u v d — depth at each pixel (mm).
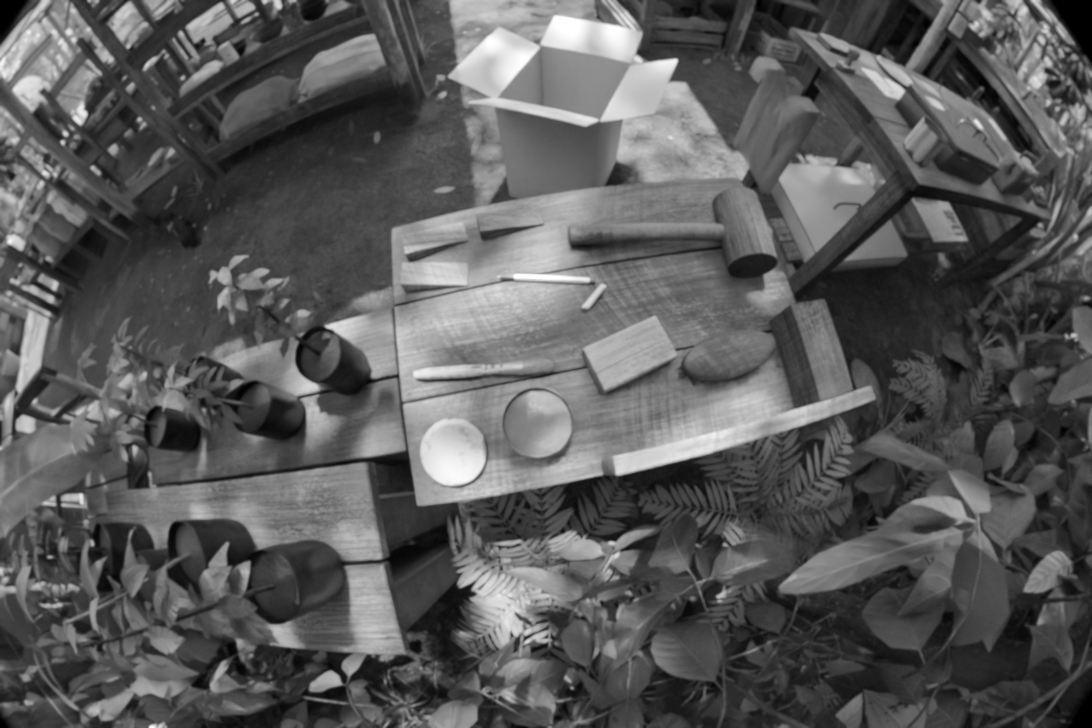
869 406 1094
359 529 525
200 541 400
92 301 1428
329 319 1252
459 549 986
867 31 1223
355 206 1364
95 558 404
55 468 369
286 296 1287
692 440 399
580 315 553
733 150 1364
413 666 976
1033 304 916
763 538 934
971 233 1023
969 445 887
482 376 538
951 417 905
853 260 898
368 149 1441
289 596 393
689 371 485
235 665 953
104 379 1277
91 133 735
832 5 1031
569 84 1086
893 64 516
